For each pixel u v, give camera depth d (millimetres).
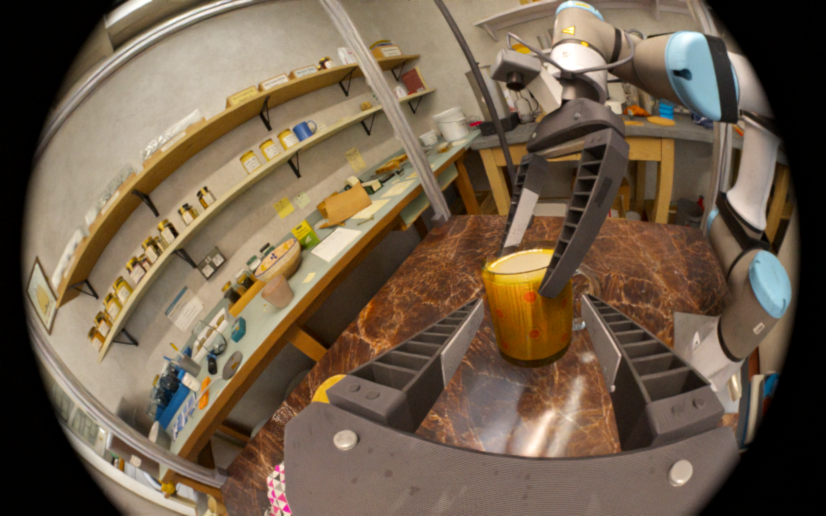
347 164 1282
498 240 610
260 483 259
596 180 99
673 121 361
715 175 133
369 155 1388
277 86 703
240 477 271
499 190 1184
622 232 398
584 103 106
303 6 768
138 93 288
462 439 271
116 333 306
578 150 138
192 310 709
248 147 850
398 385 80
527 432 235
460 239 697
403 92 1269
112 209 280
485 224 699
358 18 1088
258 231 956
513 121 955
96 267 282
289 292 571
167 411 334
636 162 882
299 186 1087
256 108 749
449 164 994
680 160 625
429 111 1669
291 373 1103
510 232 212
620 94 710
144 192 453
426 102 1615
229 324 691
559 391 258
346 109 1214
